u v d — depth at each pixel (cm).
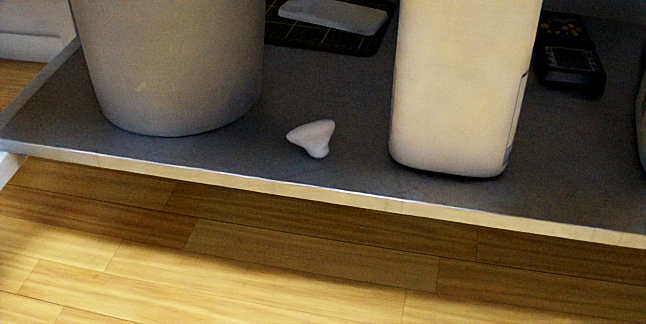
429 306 84.5
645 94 73.3
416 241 93.4
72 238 93.8
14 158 77.5
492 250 91.9
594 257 90.5
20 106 83.6
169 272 89.0
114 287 86.9
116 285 87.2
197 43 67.6
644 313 82.5
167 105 71.8
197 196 100.8
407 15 60.5
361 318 83.2
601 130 76.1
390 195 67.4
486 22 58.1
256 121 77.2
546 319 82.4
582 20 93.8
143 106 72.2
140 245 92.9
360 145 73.7
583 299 84.7
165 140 74.5
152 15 64.4
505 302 84.7
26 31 129.0
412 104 65.4
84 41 71.0
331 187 68.4
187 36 66.7
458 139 66.4
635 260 89.9
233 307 84.5
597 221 64.2
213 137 74.9
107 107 75.5
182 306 84.6
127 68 69.1
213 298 85.7
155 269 89.4
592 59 84.4
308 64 87.0
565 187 68.2
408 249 92.3
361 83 83.5
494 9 57.2
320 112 78.6
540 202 66.5
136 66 68.6
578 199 66.8
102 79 72.5
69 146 73.8
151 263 90.3
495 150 66.5
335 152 72.8
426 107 65.0
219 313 83.8
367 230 95.2
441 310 84.0
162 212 98.1
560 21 93.2
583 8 101.2
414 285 87.2
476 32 59.0
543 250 91.7
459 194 67.5
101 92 74.6
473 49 60.0
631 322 81.5
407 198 67.1
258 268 89.7
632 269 88.6
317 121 71.5
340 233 94.7
